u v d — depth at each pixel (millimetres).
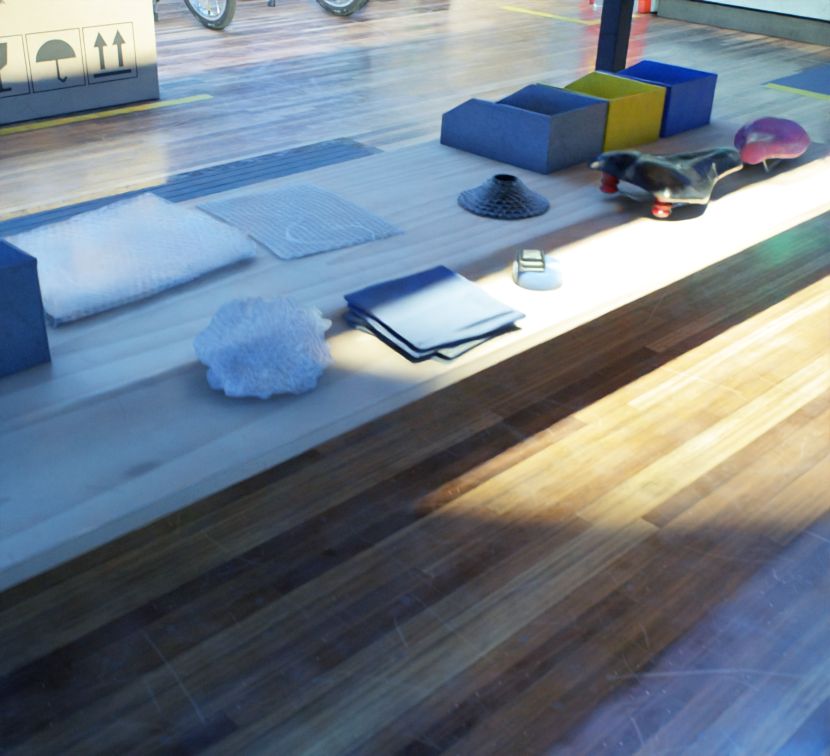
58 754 943
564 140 1753
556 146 1743
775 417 1519
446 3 4675
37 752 945
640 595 1162
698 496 1335
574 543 1241
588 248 1460
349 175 1714
